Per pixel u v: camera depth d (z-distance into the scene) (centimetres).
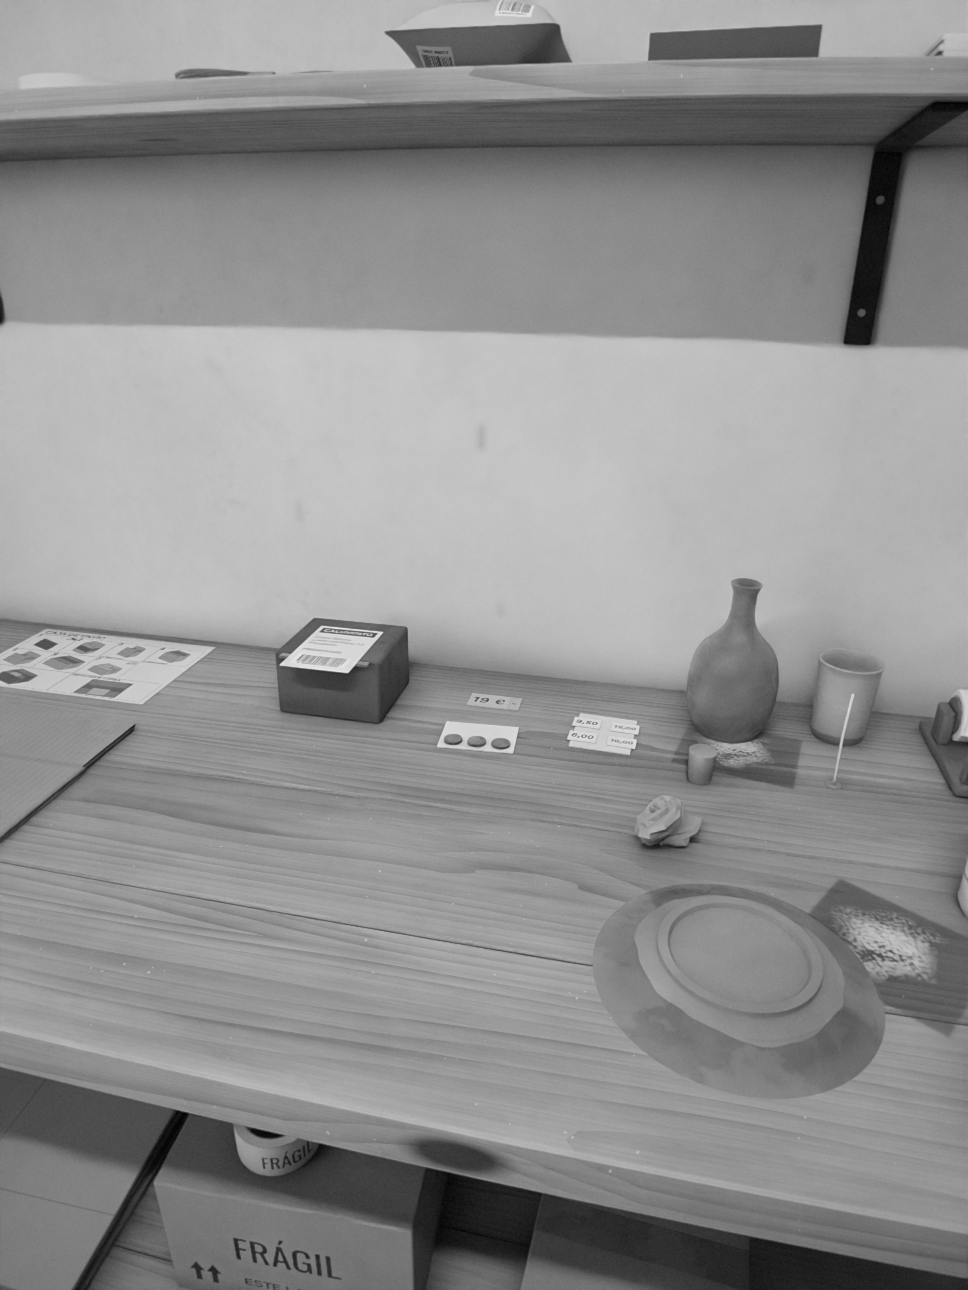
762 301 83.3
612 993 56.7
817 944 59.5
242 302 94.5
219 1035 53.3
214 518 105.8
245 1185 92.2
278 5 82.2
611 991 56.9
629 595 98.0
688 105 62.1
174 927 62.3
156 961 59.1
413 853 71.1
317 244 90.3
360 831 73.8
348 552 103.6
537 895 66.4
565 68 60.5
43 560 113.9
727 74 58.5
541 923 63.5
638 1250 92.0
